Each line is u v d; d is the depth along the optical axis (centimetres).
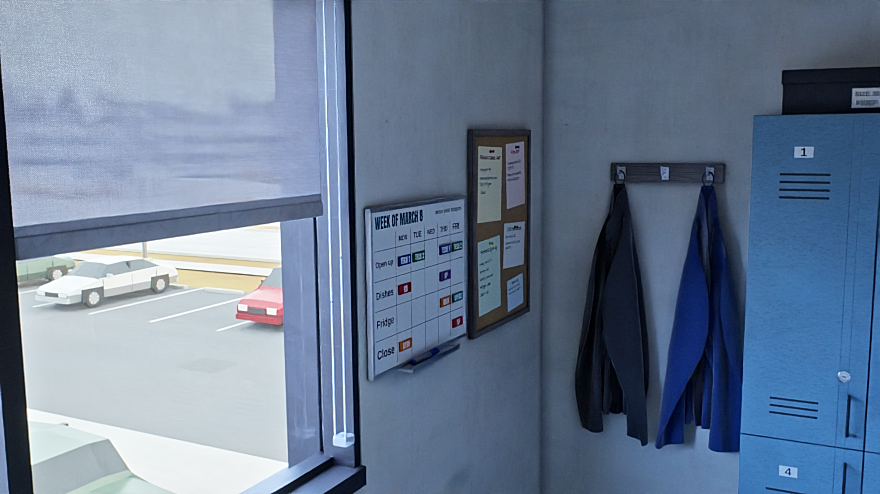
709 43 262.0
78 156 127.7
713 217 261.9
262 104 164.7
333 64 183.8
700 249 264.7
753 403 230.0
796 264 220.7
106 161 132.3
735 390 268.1
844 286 216.1
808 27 248.8
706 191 263.3
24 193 120.0
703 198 260.8
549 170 291.0
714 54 261.7
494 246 254.1
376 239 194.2
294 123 174.0
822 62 248.2
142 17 137.1
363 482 195.4
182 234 146.9
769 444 229.4
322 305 193.1
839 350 218.5
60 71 124.1
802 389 223.8
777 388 226.7
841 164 212.9
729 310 259.3
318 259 195.0
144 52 137.9
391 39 198.0
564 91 285.1
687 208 271.2
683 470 282.4
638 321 273.2
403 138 205.4
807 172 216.8
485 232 248.0
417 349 214.7
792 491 228.2
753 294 226.5
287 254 197.4
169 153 143.9
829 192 215.0
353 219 188.5
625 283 272.2
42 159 122.2
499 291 259.4
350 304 189.5
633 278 272.3
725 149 263.6
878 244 211.3
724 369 265.9
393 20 198.3
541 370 300.9
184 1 145.1
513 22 261.5
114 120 133.3
